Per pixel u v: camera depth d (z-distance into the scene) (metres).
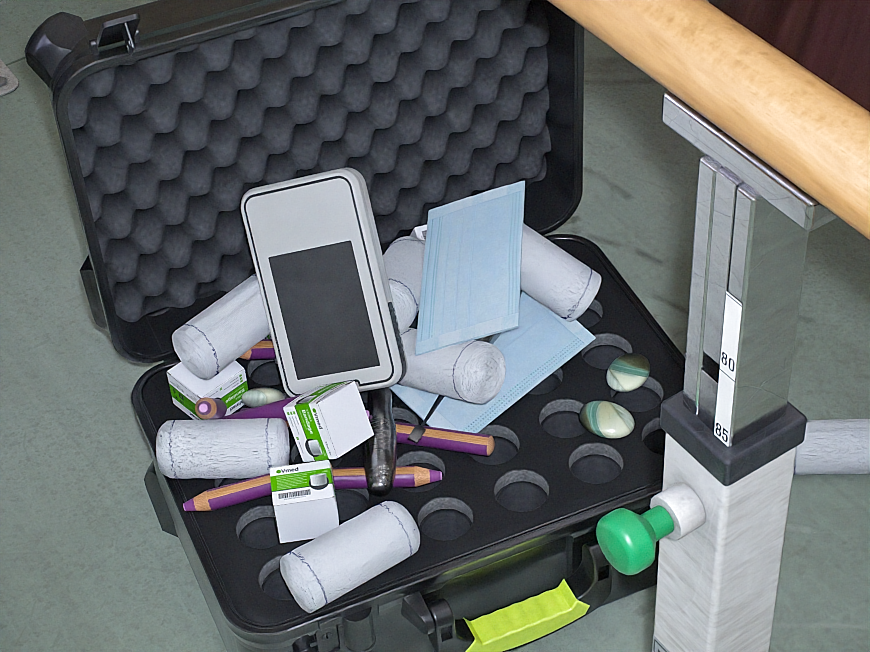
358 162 1.673
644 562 0.912
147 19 1.460
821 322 1.847
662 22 0.790
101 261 1.542
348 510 1.562
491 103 1.690
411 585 1.450
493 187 1.753
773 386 0.880
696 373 0.887
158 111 1.532
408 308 1.550
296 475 1.474
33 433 1.791
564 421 1.606
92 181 1.560
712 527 0.930
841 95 0.744
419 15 1.586
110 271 1.627
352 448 1.482
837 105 0.734
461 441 1.531
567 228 1.973
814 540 1.643
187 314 1.674
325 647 1.470
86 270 1.627
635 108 2.122
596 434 1.546
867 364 1.800
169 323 1.667
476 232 1.584
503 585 1.534
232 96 1.553
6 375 1.853
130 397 1.820
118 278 1.628
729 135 0.779
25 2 2.353
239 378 1.579
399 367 1.513
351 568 1.414
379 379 1.519
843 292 1.877
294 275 1.530
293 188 1.515
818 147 0.727
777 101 0.745
